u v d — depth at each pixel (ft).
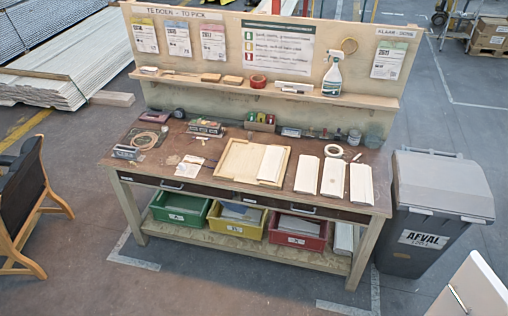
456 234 6.314
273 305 7.406
